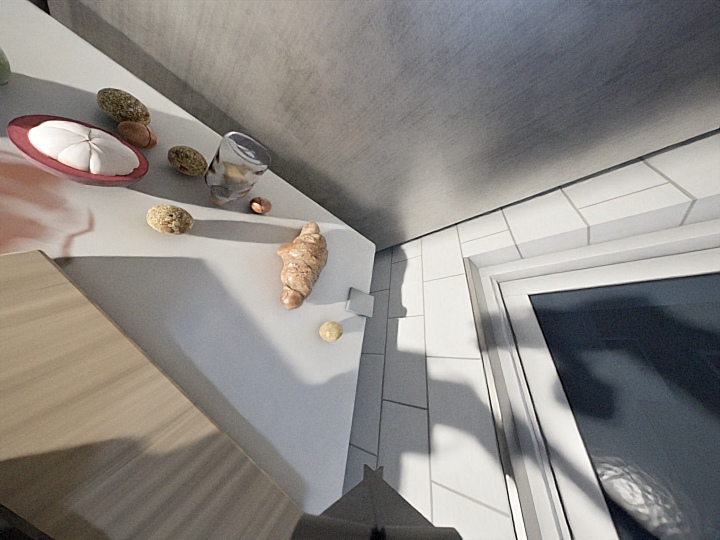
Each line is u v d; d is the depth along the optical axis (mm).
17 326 118
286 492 200
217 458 161
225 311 211
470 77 248
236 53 250
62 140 137
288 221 306
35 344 121
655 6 191
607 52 219
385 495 78
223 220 238
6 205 137
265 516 171
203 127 255
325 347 284
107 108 179
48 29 180
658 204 293
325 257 282
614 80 238
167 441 145
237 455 170
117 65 210
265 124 323
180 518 139
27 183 146
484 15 205
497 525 238
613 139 293
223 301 212
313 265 260
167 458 143
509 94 259
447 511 270
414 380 387
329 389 269
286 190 322
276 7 214
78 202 161
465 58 234
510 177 363
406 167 365
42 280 129
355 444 397
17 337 117
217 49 249
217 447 163
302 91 279
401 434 354
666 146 294
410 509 70
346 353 308
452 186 392
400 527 53
